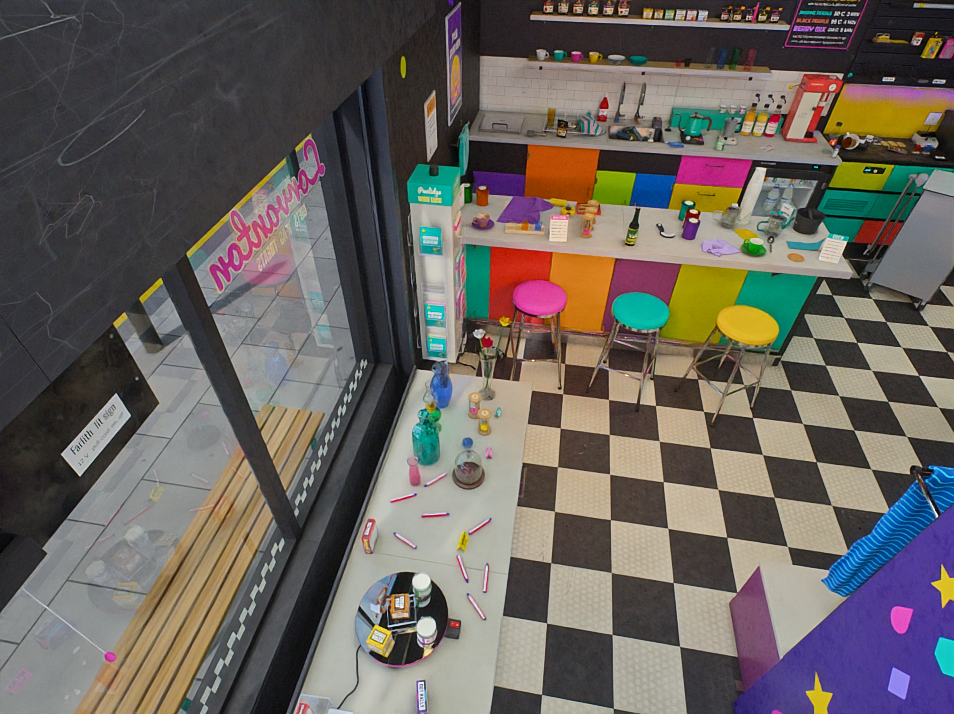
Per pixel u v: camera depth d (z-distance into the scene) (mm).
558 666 2390
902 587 1376
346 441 2635
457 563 2206
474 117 4674
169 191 715
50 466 993
